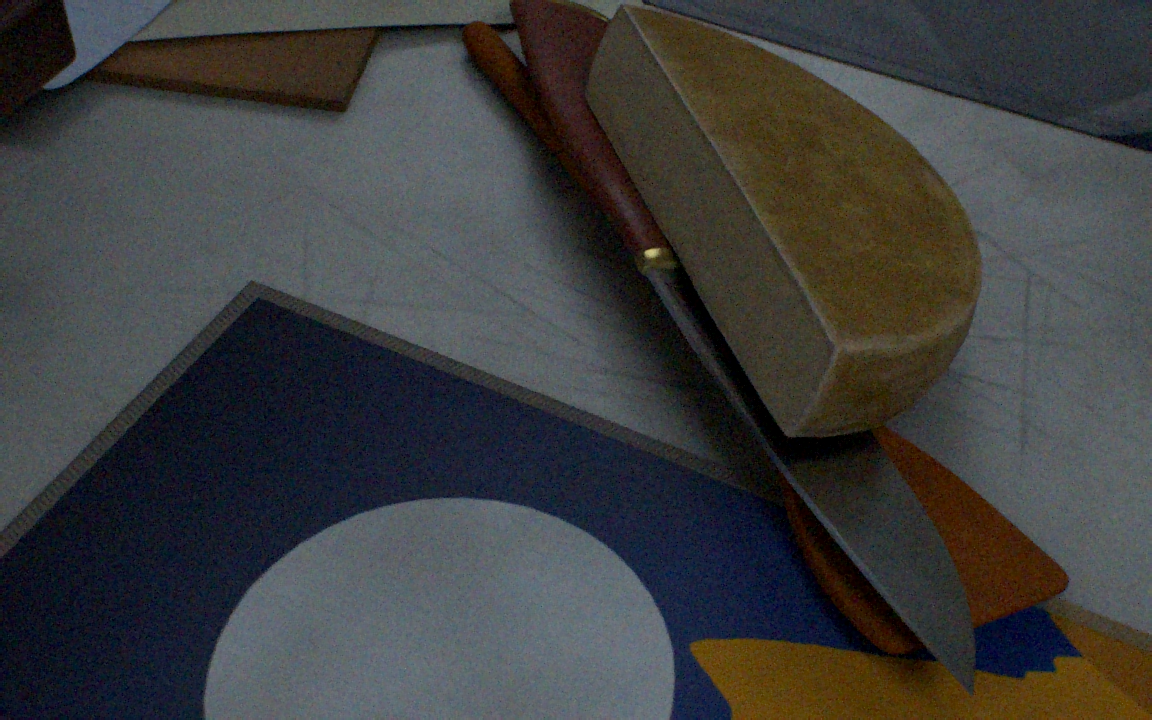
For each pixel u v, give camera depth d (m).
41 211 0.531
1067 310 0.501
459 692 0.419
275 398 0.480
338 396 0.480
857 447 0.450
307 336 0.495
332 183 0.538
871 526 0.428
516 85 0.554
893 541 0.426
